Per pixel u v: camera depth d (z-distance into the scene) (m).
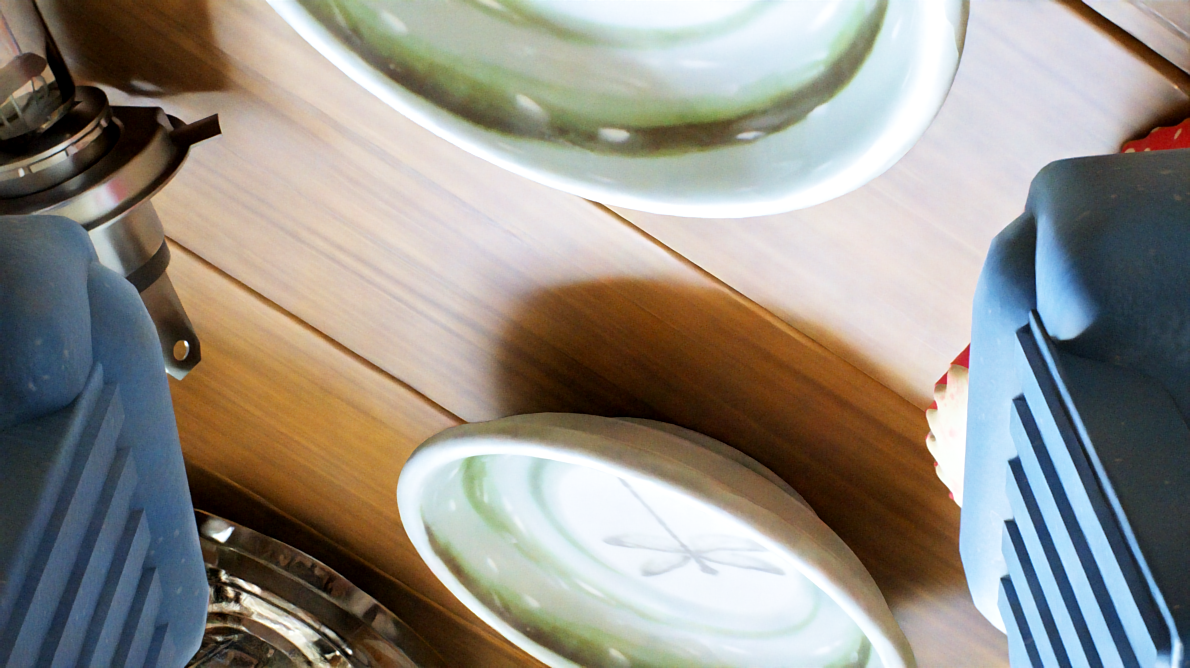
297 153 0.331
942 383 0.234
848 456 0.334
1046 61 0.241
